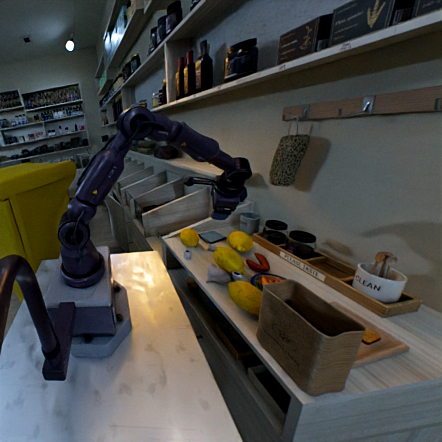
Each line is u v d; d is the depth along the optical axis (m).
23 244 1.285
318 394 0.338
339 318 0.329
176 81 1.023
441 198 0.399
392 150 0.449
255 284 0.561
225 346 0.574
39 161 4.272
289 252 0.627
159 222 1.158
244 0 0.716
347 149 0.524
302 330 0.331
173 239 0.858
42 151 4.126
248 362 0.529
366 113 0.467
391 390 0.340
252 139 0.801
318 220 0.623
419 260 0.441
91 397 0.386
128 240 1.804
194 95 0.876
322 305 0.352
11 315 1.658
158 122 0.382
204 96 0.901
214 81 0.935
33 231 1.347
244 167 0.424
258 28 0.686
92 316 0.428
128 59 2.082
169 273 0.882
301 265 0.587
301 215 0.670
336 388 0.337
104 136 4.177
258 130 0.767
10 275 0.166
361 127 0.491
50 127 4.138
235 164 0.438
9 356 0.492
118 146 0.400
